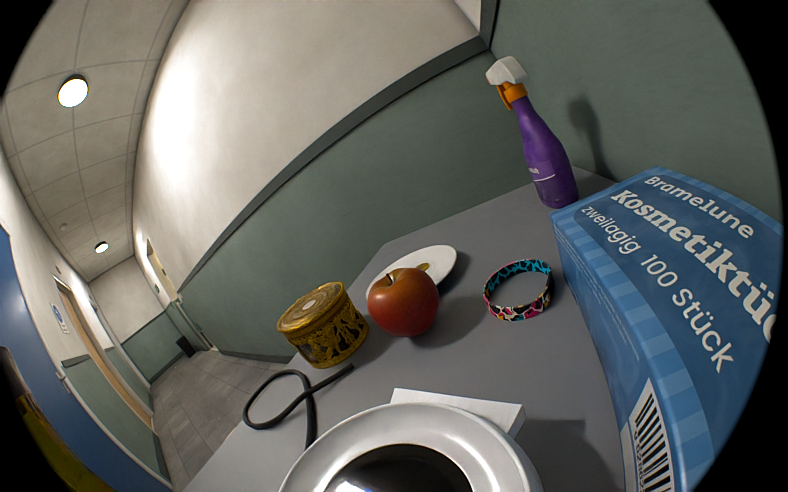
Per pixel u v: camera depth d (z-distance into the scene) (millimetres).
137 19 447
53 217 767
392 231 821
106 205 1638
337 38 593
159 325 3564
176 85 935
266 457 128
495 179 625
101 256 2259
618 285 63
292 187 902
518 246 253
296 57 663
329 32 589
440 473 59
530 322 149
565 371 96
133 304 3166
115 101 827
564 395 84
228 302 1641
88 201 1261
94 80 499
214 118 915
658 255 54
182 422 1255
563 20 140
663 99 72
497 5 252
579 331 112
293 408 176
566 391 85
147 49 724
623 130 157
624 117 144
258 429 167
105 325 2287
